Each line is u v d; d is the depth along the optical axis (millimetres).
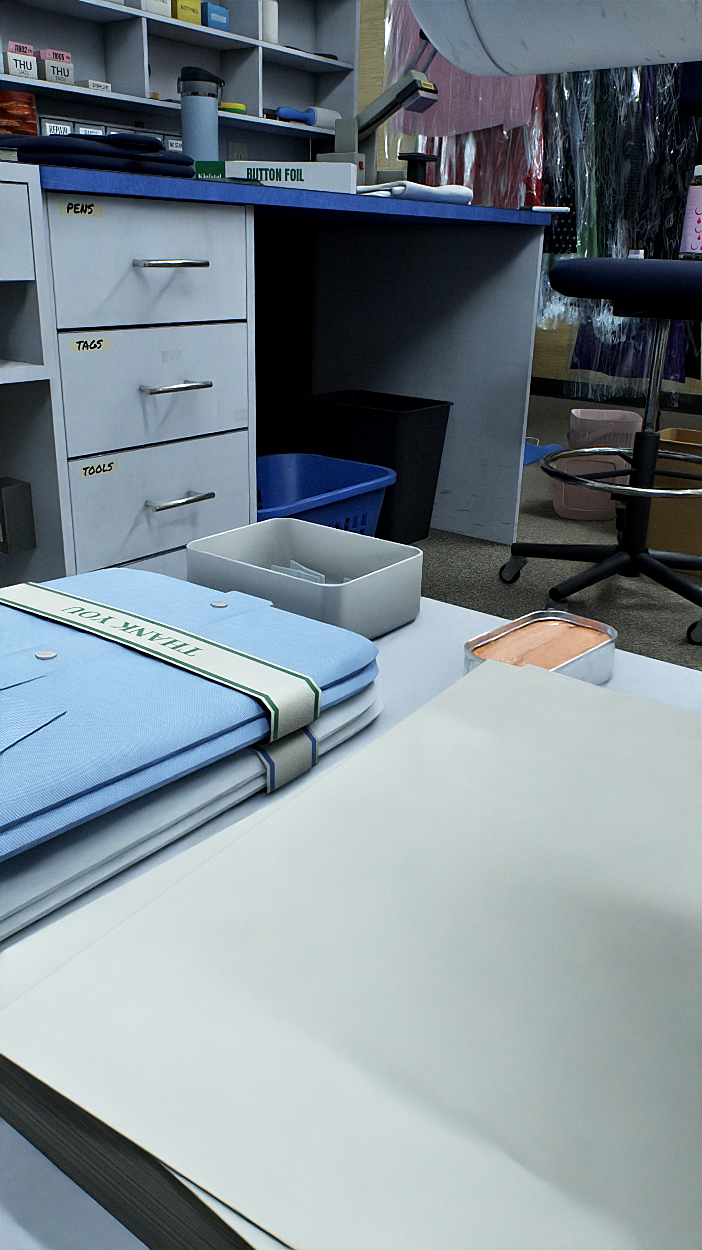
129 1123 245
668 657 2003
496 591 2363
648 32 258
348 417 2592
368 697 531
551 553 2328
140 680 464
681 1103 255
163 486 1646
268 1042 271
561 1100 255
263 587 641
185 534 1714
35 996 285
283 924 318
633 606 2288
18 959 301
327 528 736
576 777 413
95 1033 273
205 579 674
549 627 623
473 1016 282
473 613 714
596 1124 248
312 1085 258
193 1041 271
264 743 462
